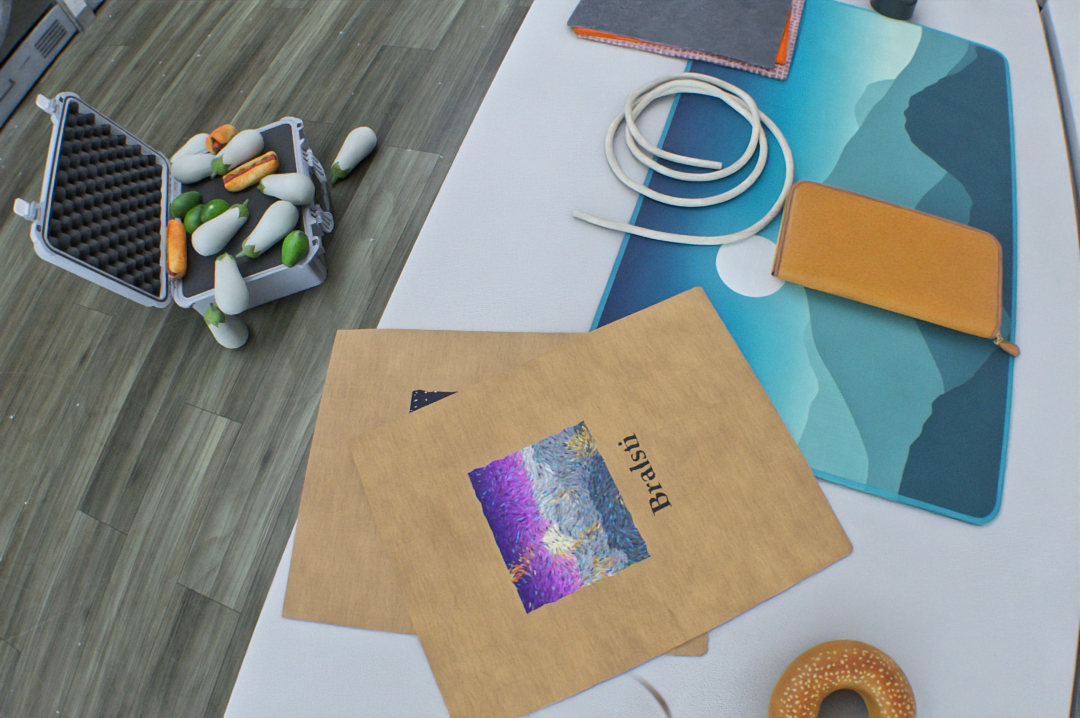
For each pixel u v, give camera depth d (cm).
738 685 42.0
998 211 54.6
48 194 118.1
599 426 49.7
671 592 44.7
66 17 210.8
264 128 165.5
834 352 50.6
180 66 200.1
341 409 52.4
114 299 163.1
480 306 55.1
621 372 51.1
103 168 137.9
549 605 45.0
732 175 58.0
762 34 64.1
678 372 50.7
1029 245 53.3
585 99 63.5
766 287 53.3
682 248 55.4
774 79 62.5
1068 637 40.2
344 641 45.2
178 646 125.9
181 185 160.3
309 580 47.1
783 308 52.4
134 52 207.8
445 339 53.9
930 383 48.8
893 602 43.0
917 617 42.4
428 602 45.7
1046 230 53.8
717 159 58.9
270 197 155.1
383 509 48.7
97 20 221.6
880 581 43.7
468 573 46.4
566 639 44.0
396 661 44.4
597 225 57.4
